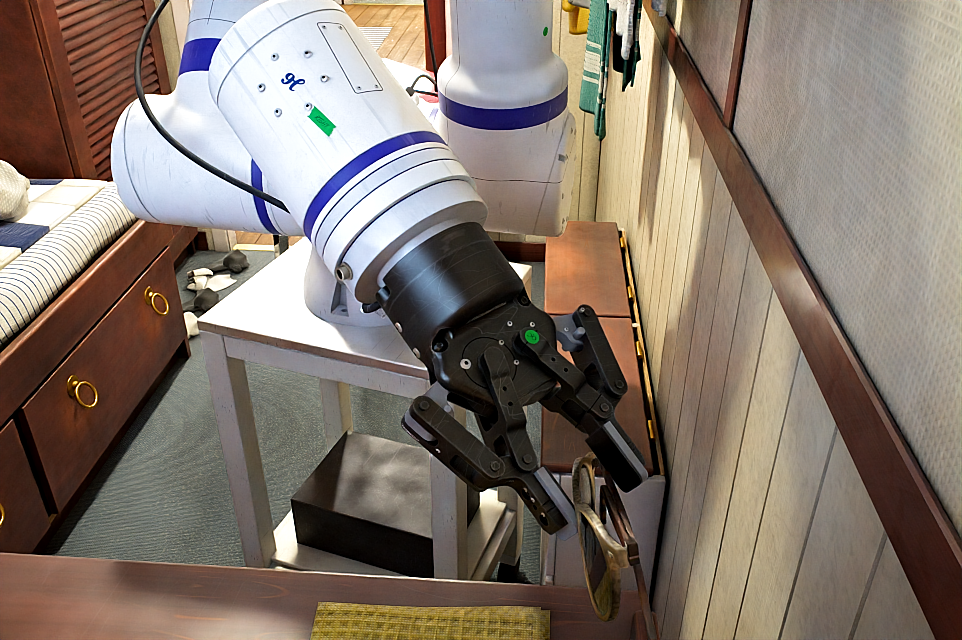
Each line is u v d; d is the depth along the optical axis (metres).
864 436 0.434
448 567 1.222
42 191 1.919
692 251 0.975
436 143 0.480
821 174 0.535
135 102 0.637
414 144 0.467
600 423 0.471
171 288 2.139
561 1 2.395
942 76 0.377
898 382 0.410
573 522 0.432
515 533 1.539
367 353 1.086
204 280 2.640
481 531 1.450
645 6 1.492
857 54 0.481
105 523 1.773
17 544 1.536
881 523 0.424
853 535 0.459
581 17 2.187
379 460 1.456
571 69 2.488
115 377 1.871
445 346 0.461
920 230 0.392
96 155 2.189
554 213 1.023
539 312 0.489
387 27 5.942
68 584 0.542
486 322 0.473
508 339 0.473
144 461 1.943
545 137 0.993
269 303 1.198
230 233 2.874
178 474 1.905
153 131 0.619
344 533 1.367
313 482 1.408
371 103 0.470
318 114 0.464
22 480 1.543
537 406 2.124
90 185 1.957
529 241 2.784
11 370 1.498
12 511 1.517
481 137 0.980
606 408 0.470
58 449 1.657
